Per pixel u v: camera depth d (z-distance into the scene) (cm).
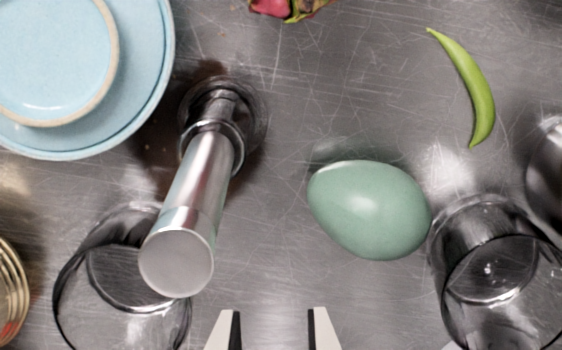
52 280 57.8
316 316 26.5
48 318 58.9
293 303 59.6
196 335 60.1
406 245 52.7
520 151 56.6
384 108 55.0
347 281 59.3
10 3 44.3
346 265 58.8
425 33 53.3
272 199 56.8
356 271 59.0
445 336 61.3
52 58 45.7
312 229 57.7
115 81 46.9
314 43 53.1
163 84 48.4
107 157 54.9
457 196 57.5
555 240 59.1
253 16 52.2
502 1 52.8
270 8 43.4
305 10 42.4
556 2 53.0
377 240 52.0
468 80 53.5
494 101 55.2
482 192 57.5
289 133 55.2
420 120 55.4
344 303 59.9
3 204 55.6
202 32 52.4
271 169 56.0
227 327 25.8
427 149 56.2
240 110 54.4
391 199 51.5
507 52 54.1
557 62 54.5
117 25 45.6
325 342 24.9
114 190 55.8
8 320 54.3
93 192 55.7
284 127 55.0
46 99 46.5
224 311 26.9
